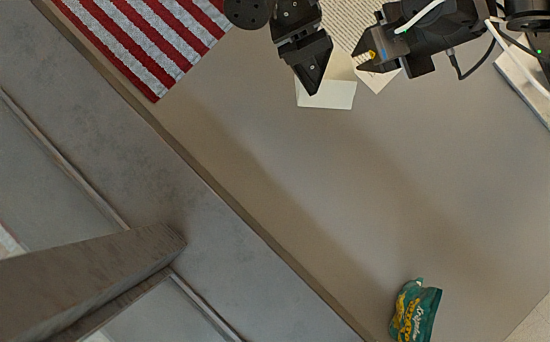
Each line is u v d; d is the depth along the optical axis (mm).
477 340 1110
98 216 827
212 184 1288
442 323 1112
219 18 1135
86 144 844
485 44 1136
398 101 1131
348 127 1129
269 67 1134
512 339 1839
